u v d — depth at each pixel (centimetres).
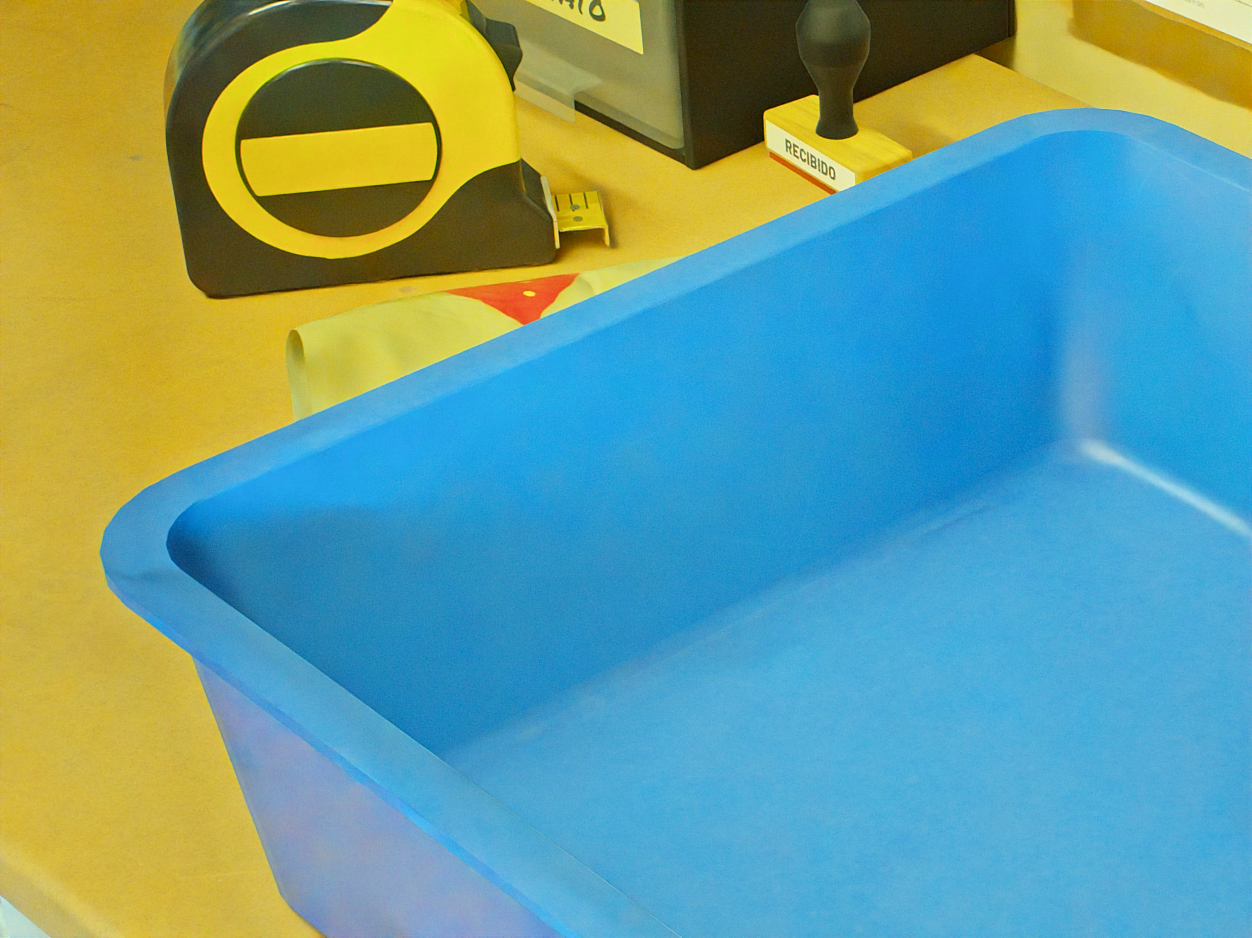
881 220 93.4
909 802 87.2
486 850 68.9
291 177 108.2
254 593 82.1
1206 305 96.9
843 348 93.9
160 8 129.5
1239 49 120.0
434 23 106.7
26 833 86.7
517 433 86.4
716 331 90.2
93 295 110.5
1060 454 101.4
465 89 108.2
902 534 97.7
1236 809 87.1
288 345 93.0
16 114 121.6
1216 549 97.5
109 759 89.3
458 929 75.1
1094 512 99.1
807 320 92.6
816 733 89.7
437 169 109.4
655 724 90.0
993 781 88.0
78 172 117.9
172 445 102.6
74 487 100.6
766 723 90.1
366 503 83.6
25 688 92.0
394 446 83.7
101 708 91.2
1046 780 88.1
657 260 97.9
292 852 81.0
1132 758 88.9
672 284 89.3
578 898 67.6
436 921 75.9
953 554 97.2
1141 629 94.0
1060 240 98.7
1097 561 96.9
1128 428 100.9
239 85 106.3
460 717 88.0
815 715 90.4
